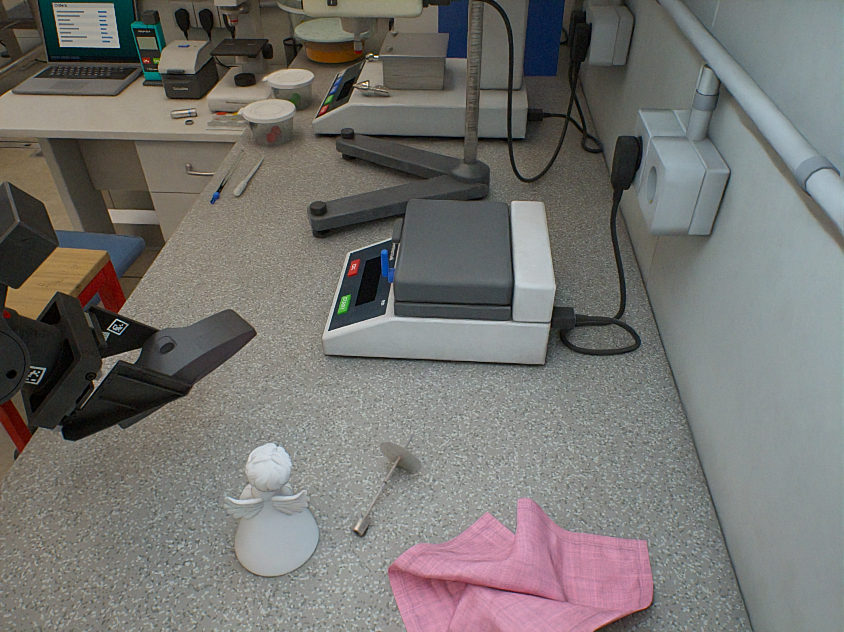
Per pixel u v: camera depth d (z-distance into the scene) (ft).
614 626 1.798
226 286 3.030
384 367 2.601
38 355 1.671
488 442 2.302
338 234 3.372
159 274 3.108
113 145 7.385
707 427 2.199
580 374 2.562
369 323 2.515
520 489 2.148
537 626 1.646
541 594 1.759
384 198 3.394
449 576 1.780
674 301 2.600
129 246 6.034
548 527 1.951
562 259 3.180
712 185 2.104
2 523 2.064
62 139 7.128
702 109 2.164
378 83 4.373
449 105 4.076
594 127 4.393
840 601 1.405
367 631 1.792
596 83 4.443
